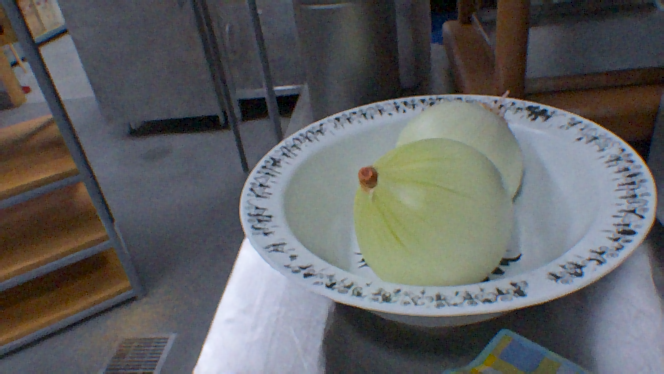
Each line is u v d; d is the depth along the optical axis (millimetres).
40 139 1500
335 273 241
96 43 2354
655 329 263
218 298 1518
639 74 402
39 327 1436
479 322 283
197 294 1546
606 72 404
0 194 1243
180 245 1775
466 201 226
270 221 284
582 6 591
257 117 2666
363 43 423
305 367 272
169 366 1321
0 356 1433
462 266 230
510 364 255
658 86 403
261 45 1428
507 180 303
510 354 260
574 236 275
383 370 264
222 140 2478
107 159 2466
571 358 255
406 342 278
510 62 383
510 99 369
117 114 2544
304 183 340
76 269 1627
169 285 1599
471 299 212
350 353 276
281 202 306
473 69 488
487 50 505
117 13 2269
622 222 242
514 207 348
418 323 266
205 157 2342
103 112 2545
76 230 1462
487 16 606
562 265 225
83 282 1565
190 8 2228
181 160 2349
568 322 275
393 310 210
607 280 297
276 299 320
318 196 348
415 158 237
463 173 232
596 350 257
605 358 253
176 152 2430
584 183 295
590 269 216
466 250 227
